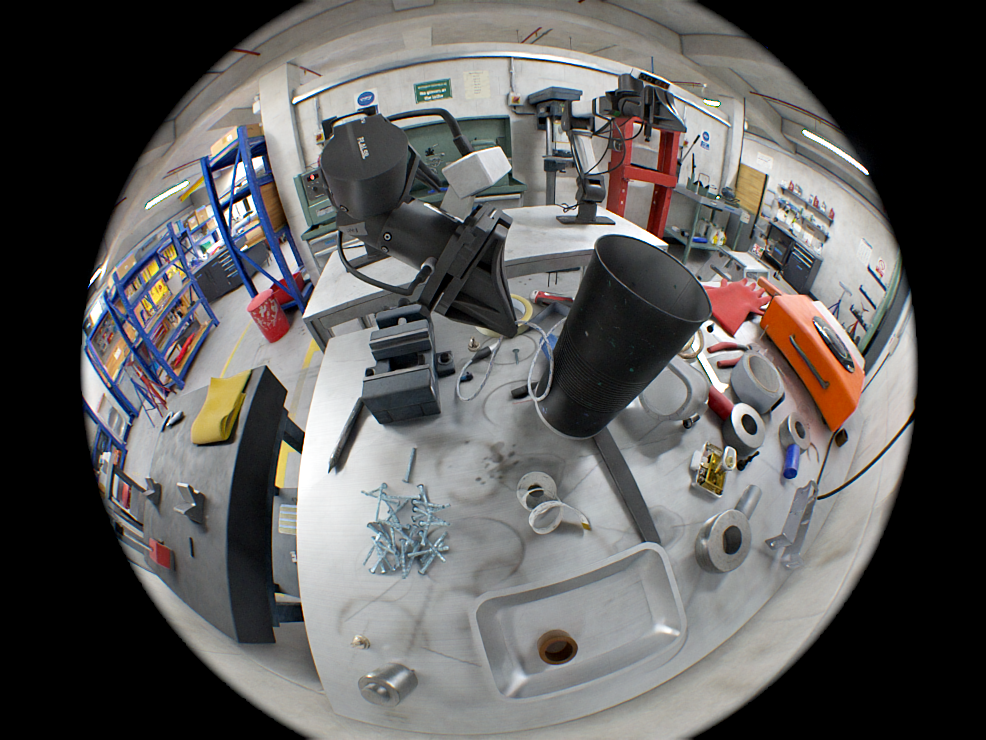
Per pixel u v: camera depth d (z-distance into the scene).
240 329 2.144
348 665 0.120
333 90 0.954
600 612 0.177
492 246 0.203
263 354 1.784
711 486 0.243
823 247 1.620
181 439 0.294
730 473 0.253
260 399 0.402
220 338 2.106
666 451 0.292
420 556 0.231
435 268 0.197
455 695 0.113
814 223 1.571
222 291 2.977
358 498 0.272
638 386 0.203
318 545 0.225
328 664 0.112
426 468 0.301
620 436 0.314
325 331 0.554
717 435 0.294
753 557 0.164
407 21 0.569
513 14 0.638
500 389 0.373
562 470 0.292
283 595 0.638
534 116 1.582
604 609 0.179
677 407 0.333
